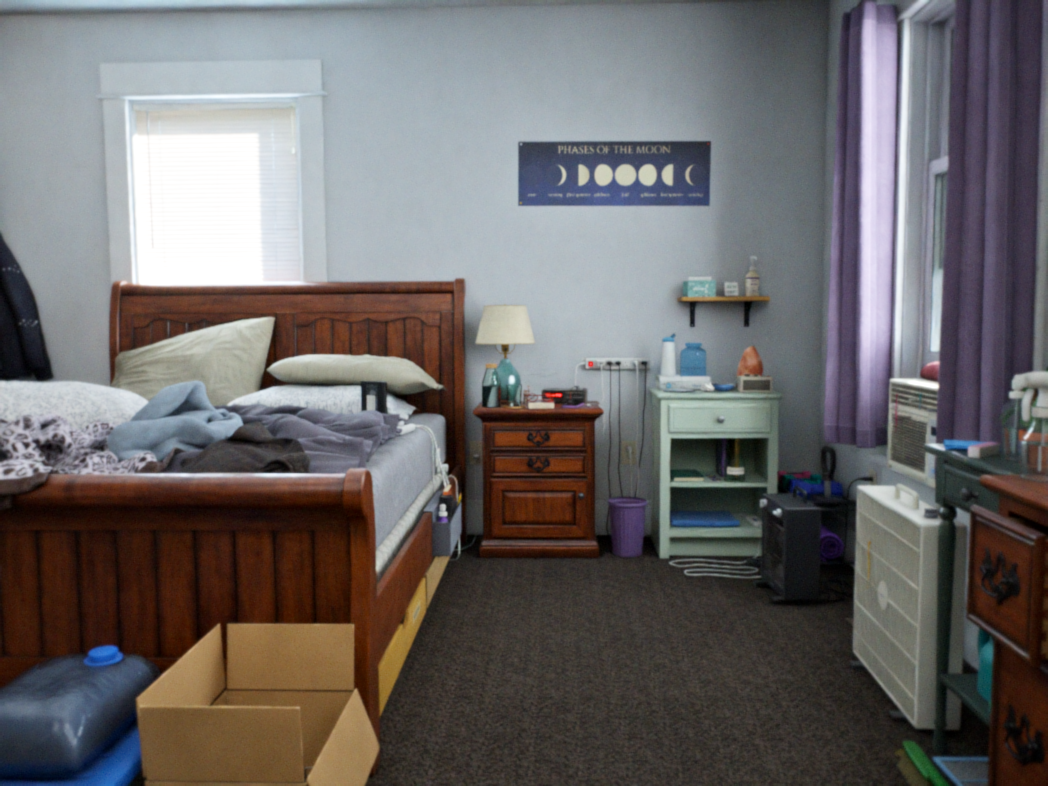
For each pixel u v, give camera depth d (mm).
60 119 4199
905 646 2274
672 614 3110
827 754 2106
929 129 3124
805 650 2765
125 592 2043
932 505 2910
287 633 1864
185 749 1484
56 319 4282
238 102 4169
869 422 3193
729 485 3830
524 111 4121
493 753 2121
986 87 2242
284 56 4138
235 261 4247
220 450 2159
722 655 2728
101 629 2053
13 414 2384
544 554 3852
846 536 3513
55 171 4221
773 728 2241
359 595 1978
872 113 3116
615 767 2051
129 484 1942
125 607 2046
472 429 4256
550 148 4130
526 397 3819
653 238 4150
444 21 4099
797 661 2677
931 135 3125
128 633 2051
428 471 3411
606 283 4175
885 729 2231
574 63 4095
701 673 2591
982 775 2000
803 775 2010
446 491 3268
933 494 2902
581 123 4117
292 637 1864
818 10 4037
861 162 3121
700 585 3446
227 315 4102
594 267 4171
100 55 4167
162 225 4243
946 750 2121
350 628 1860
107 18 4151
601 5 4068
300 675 1861
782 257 4137
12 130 4211
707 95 4086
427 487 3495
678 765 2058
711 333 4178
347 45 4124
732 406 3759
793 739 2182
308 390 3601
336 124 4156
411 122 4143
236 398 3831
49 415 2311
